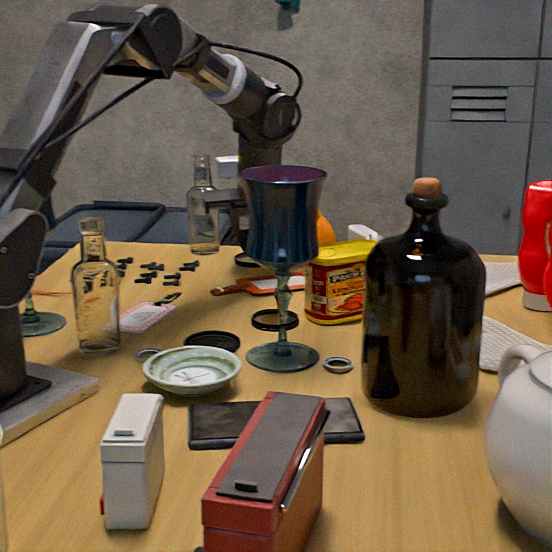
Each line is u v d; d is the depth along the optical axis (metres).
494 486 0.693
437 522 0.645
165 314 1.044
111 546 0.616
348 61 2.938
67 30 0.826
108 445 0.611
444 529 0.637
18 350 0.800
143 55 0.850
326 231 1.232
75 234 2.794
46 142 0.732
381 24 2.891
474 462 0.727
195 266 1.215
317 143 3.035
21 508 0.661
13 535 0.629
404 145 3.005
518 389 0.612
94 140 3.117
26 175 0.777
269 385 0.865
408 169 3.029
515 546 0.619
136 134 3.094
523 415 0.593
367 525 0.641
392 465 0.721
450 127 2.530
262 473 0.532
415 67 2.922
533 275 1.049
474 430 0.780
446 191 2.589
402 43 2.903
